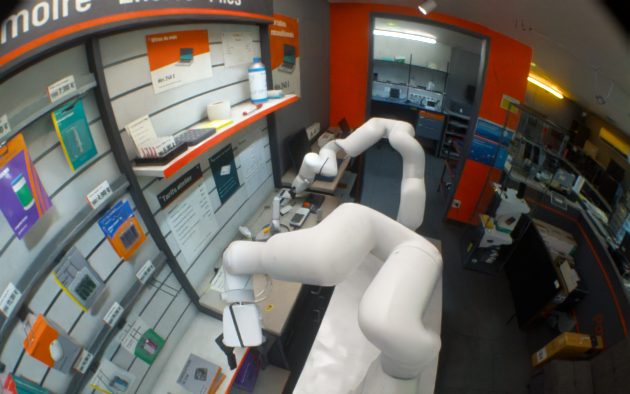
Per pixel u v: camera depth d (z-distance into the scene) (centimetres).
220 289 86.6
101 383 39.9
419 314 26.0
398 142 72.9
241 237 106.7
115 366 45.8
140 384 59.3
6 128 10.9
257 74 72.0
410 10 115.5
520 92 122.9
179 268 70.5
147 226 57.5
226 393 68.8
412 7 112.2
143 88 41.5
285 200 125.7
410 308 25.5
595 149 182.9
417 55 304.4
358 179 257.0
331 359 77.9
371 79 176.6
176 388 67.0
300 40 113.6
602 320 88.4
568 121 228.9
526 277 150.0
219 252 98.3
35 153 20.6
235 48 66.2
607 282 91.5
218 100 70.9
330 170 98.0
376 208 270.5
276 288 87.0
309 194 126.2
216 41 56.4
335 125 221.2
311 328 137.0
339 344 81.8
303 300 101.3
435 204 278.2
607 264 94.6
